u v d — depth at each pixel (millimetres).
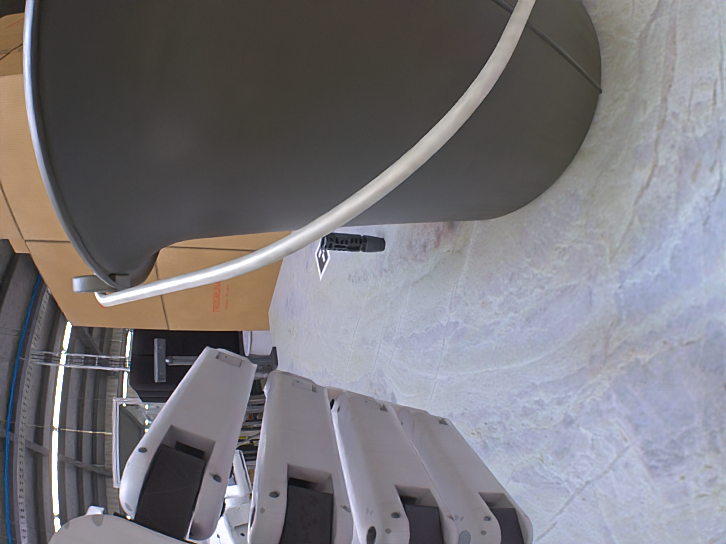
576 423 160
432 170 138
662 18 97
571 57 120
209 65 72
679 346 110
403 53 90
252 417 5404
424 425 84
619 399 137
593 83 135
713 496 71
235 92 81
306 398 74
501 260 229
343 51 83
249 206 126
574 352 169
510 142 137
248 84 80
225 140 92
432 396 293
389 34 84
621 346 141
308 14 72
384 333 382
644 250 132
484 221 245
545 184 179
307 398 75
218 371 69
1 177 582
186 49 66
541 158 155
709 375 92
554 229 187
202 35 65
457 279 273
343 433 77
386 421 78
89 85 55
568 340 174
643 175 130
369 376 412
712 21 70
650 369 123
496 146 136
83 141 64
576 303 171
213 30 65
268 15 68
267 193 121
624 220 143
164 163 89
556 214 185
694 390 98
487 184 161
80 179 70
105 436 11532
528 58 109
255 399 3381
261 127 93
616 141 143
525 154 148
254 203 125
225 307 1372
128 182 86
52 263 896
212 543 408
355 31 80
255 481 50
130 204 94
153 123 76
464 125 121
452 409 266
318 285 611
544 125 137
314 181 123
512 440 203
